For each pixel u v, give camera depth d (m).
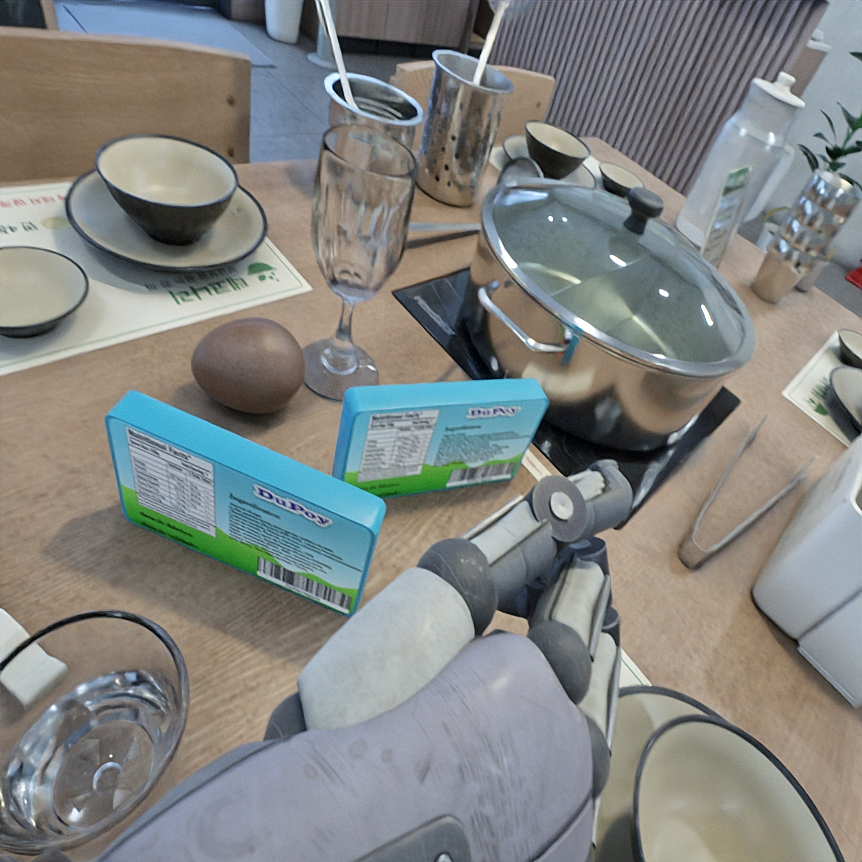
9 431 0.331
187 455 0.268
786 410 0.631
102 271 0.444
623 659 0.355
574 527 0.119
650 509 0.455
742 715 0.355
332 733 0.083
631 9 2.901
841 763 0.354
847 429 0.644
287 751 0.081
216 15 3.242
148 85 0.612
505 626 0.345
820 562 0.373
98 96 0.585
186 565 0.311
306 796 0.076
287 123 2.563
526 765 0.087
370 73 3.394
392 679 0.088
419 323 0.531
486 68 0.696
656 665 0.360
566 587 0.119
